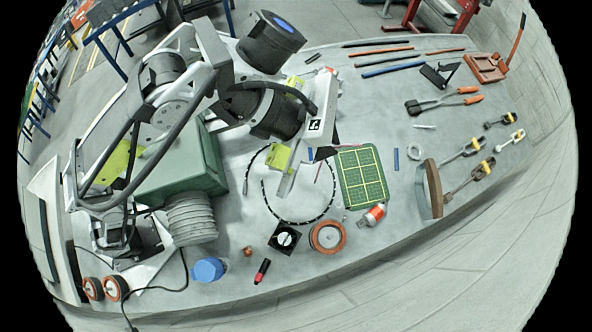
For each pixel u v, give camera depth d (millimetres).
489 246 360
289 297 732
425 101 708
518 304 116
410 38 836
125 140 194
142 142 214
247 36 202
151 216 567
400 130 685
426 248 656
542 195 339
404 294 388
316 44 1966
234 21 2083
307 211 603
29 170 1480
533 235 233
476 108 731
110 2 1006
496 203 649
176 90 177
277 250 569
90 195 209
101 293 464
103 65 1961
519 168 942
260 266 554
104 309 460
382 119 696
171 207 481
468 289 258
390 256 795
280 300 723
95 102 1780
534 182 492
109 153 171
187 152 449
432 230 885
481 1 964
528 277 146
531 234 244
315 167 642
